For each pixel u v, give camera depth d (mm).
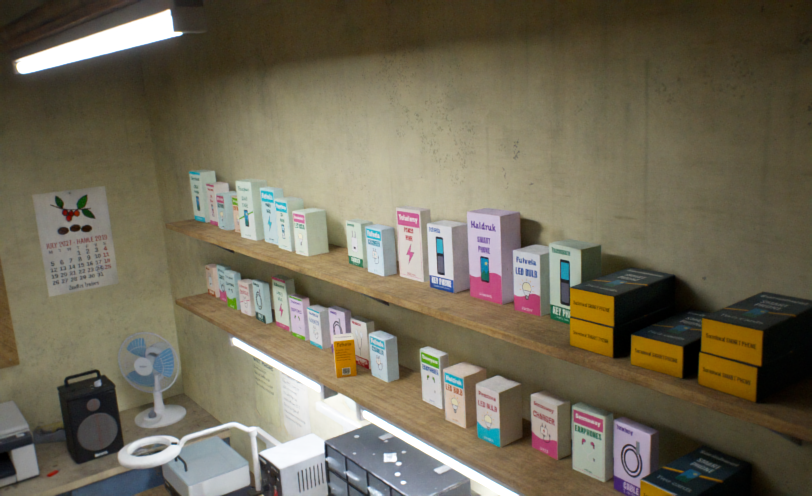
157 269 3311
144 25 1160
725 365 993
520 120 1456
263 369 2676
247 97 2398
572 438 1367
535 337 1261
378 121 1839
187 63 2746
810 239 1050
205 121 2706
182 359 3406
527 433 1528
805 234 1054
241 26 2343
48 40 1607
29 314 3025
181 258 3175
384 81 1790
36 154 2957
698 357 1075
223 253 2790
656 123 1215
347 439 1965
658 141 1218
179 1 1014
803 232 1056
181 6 1017
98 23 1301
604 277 1230
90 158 3079
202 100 2695
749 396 972
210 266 2704
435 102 1652
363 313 2058
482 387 1484
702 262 1193
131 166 3181
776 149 1066
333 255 1976
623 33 1235
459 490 1727
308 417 2447
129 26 1222
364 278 1719
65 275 3083
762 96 1069
